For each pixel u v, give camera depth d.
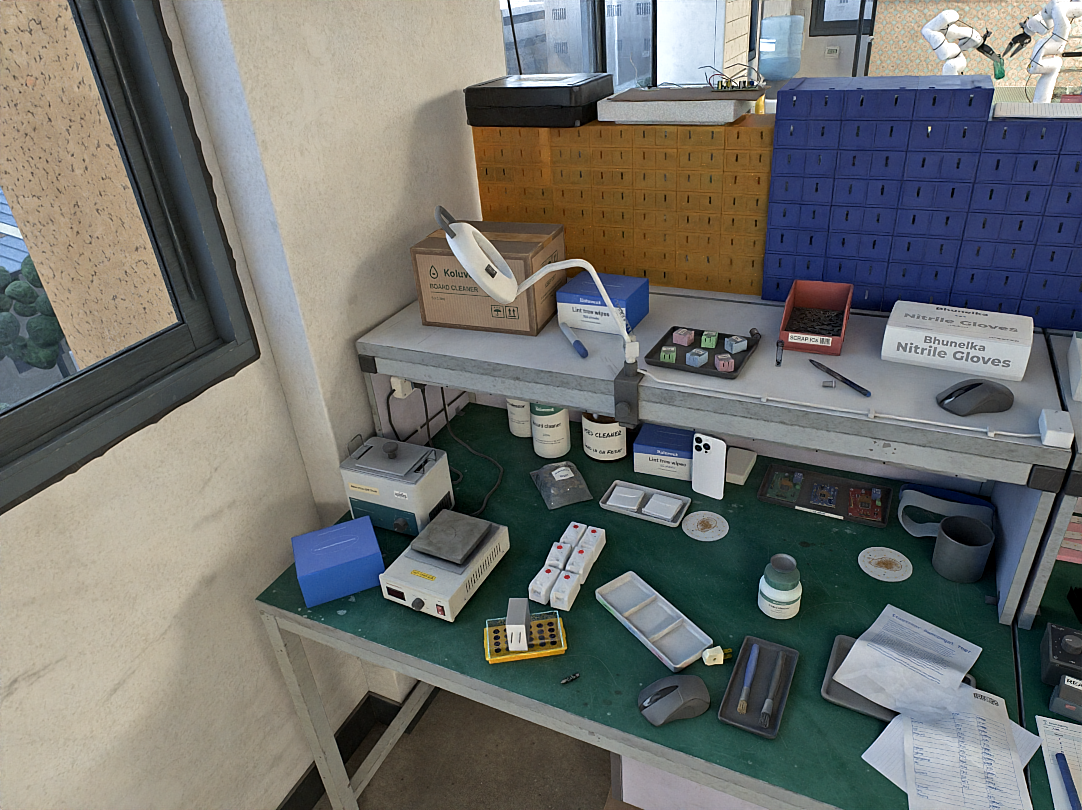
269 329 1.463
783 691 1.107
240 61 1.187
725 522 1.453
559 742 1.953
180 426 1.325
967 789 0.957
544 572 1.322
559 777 1.868
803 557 1.354
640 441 1.590
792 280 1.502
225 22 1.154
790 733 1.050
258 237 1.352
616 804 1.548
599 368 1.330
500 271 1.207
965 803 0.943
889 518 1.427
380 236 1.578
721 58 3.090
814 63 6.262
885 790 0.967
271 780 1.702
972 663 1.123
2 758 1.123
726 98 1.415
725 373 1.252
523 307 1.442
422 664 1.223
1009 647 1.146
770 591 1.218
